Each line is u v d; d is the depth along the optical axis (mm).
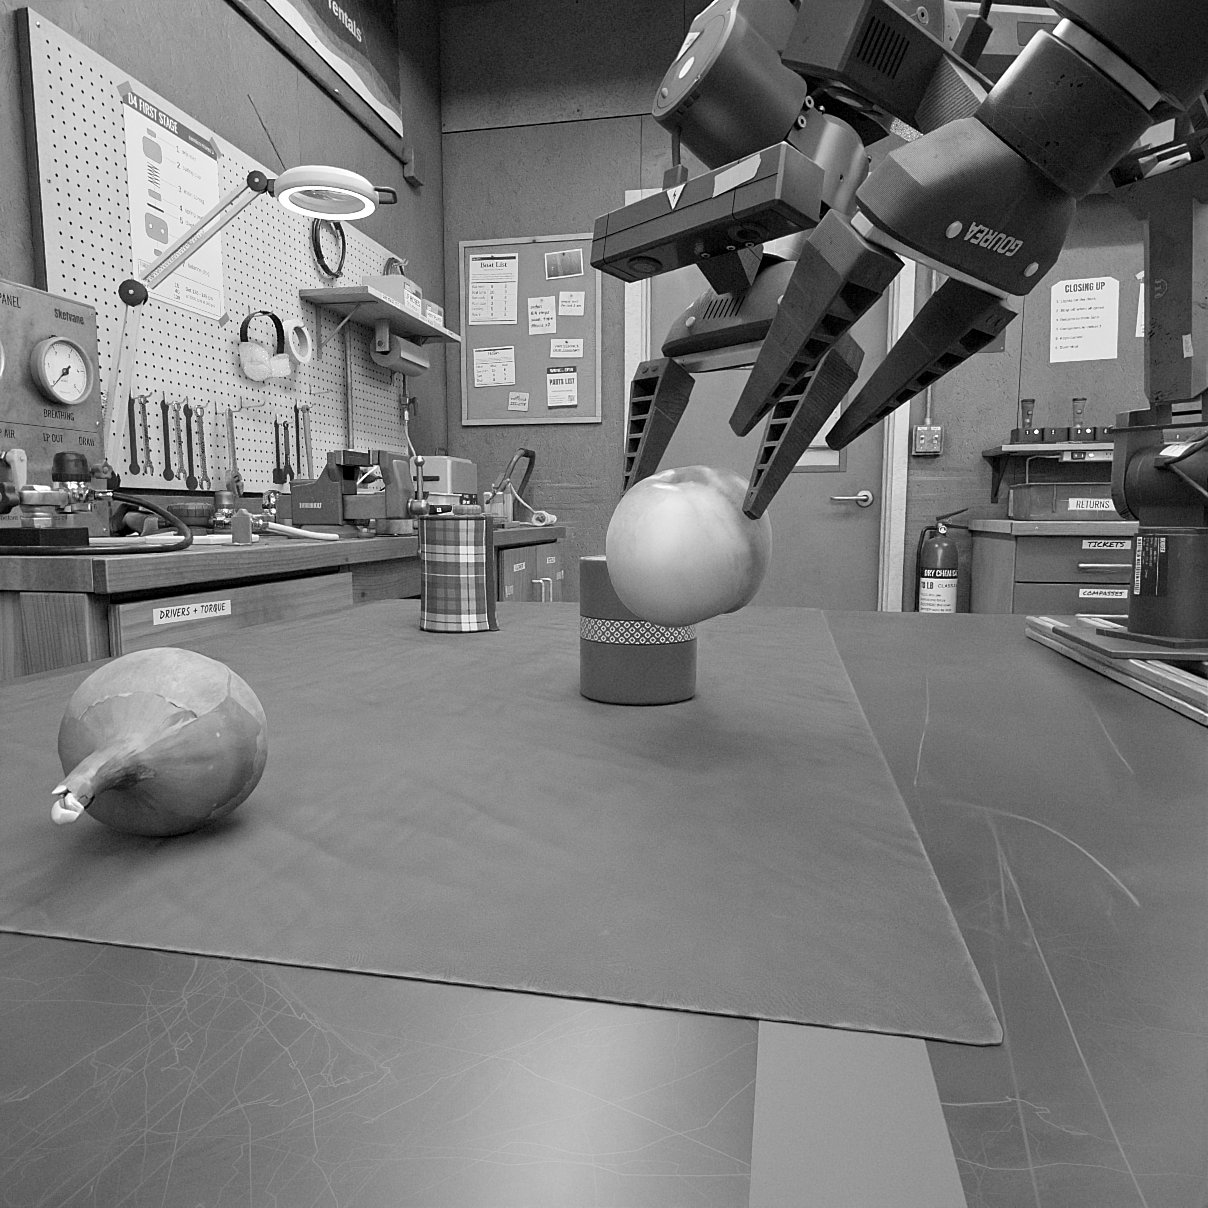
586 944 252
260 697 587
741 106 412
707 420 3407
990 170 281
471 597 894
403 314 2599
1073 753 454
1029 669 695
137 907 276
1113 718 531
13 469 1294
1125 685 627
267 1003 224
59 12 1607
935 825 350
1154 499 661
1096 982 233
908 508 3222
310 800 378
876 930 260
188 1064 199
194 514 1479
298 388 2389
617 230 435
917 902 279
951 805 374
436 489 2805
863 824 348
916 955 246
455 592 889
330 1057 201
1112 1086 191
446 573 887
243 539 1289
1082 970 239
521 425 3482
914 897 283
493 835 337
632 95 3255
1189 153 597
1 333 1292
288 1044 206
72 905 277
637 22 3223
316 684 632
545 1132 177
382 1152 172
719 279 434
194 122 1942
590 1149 172
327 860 313
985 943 254
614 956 245
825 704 565
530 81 3325
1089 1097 188
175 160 1882
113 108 1707
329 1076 195
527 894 285
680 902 279
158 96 1829
